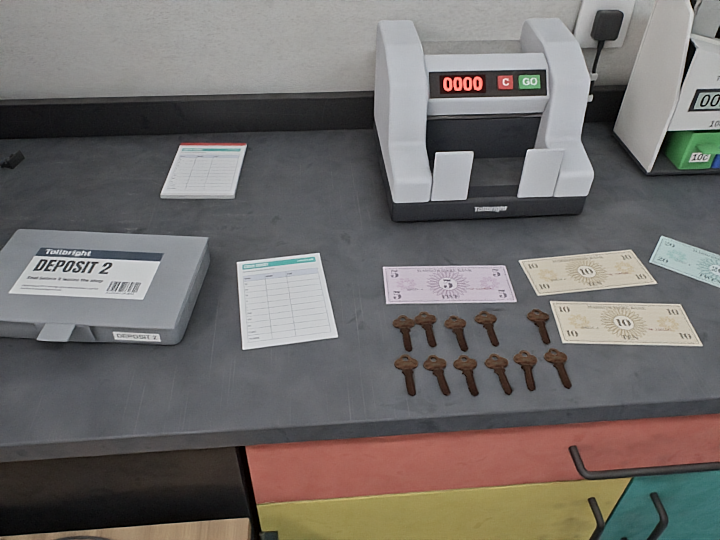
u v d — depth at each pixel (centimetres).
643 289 74.4
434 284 74.3
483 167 85.5
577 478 75.0
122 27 91.3
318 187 90.0
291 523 76.1
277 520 75.3
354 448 66.1
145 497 68.9
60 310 64.9
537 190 81.1
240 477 67.9
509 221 84.5
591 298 73.1
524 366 64.7
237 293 72.7
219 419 59.3
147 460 64.0
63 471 64.0
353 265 76.9
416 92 78.7
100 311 64.9
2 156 95.1
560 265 77.4
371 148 98.8
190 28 92.3
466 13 94.5
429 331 68.2
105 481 66.0
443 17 94.5
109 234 74.9
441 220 84.4
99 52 93.4
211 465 65.8
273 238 80.7
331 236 81.3
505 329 69.0
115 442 58.1
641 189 91.1
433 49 89.9
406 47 80.9
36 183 89.6
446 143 86.0
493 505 77.7
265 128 101.8
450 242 80.7
